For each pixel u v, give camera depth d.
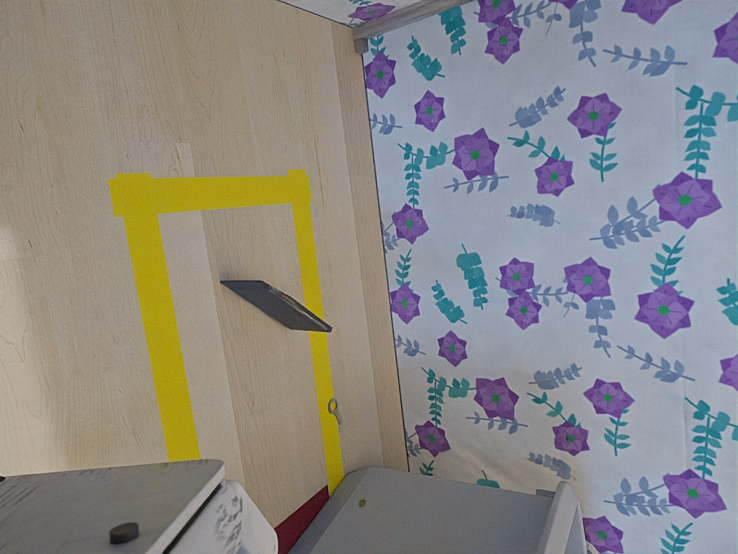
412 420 0.913
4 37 0.415
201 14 0.576
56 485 0.107
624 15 0.607
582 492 0.748
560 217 0.694
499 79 0.709
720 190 0.583
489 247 0.764
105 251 0.481
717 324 0.609
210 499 0.116
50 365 0.440
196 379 0.563
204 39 0.578
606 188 0.653
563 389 0.736
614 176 0.645
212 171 0.585
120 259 0.493
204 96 0.577
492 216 0.752
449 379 0.850
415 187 0.820
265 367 0.649
